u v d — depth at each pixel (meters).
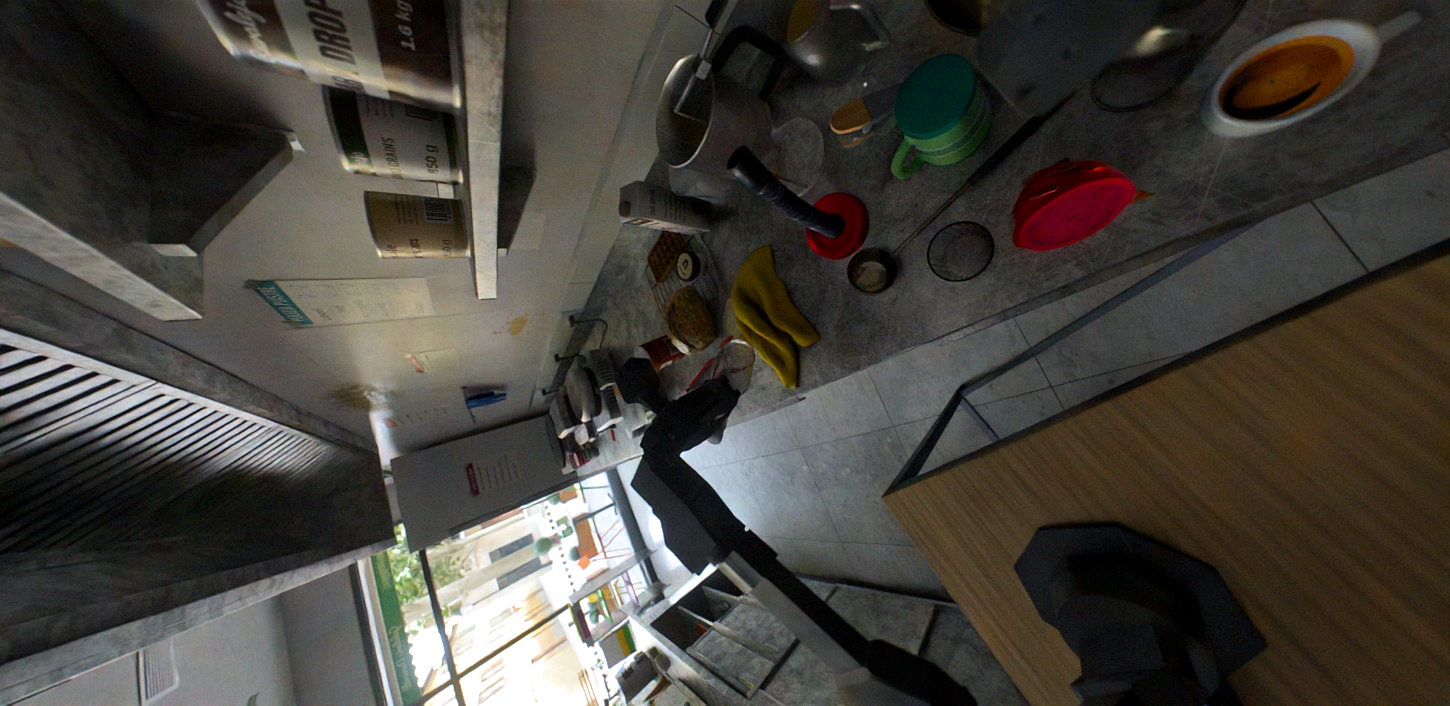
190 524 0.880
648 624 1.934
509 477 2.303
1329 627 0.252
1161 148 0.259
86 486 0.578
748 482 2.234
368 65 0.241
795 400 0.708
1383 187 0.521
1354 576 0.240
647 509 3.808
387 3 0.225
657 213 0.615
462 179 0.400
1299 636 0.265
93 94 0.253
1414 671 0.224
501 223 0.538
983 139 0.348
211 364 0.685
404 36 0.240
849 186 0.486
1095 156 0.290
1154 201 0.268
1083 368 0.898
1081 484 0.374
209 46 0.297
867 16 0.328
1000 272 0.368
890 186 0.442
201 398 0.666
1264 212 0.246
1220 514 0.292
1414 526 0.218
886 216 0.455
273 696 1.924
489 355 1.303
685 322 0.743
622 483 4.318
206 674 1.563
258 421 0.847
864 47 0.402
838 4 0.330
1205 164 0.243
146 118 0.304
